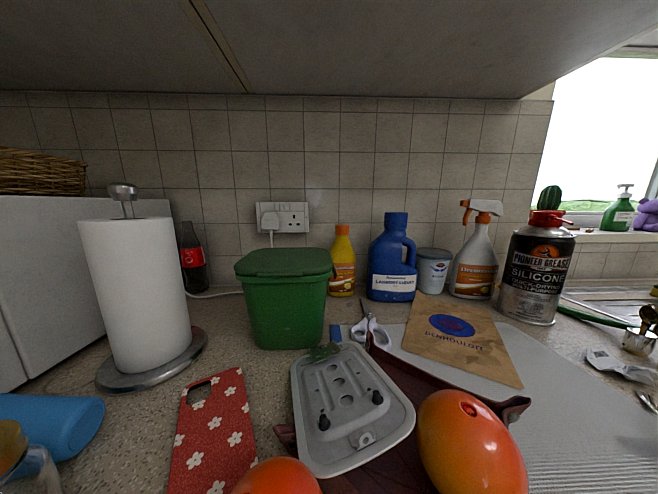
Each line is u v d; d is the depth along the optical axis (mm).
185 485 175
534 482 183
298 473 137
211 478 179
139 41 344
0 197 250
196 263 548
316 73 430
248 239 591
